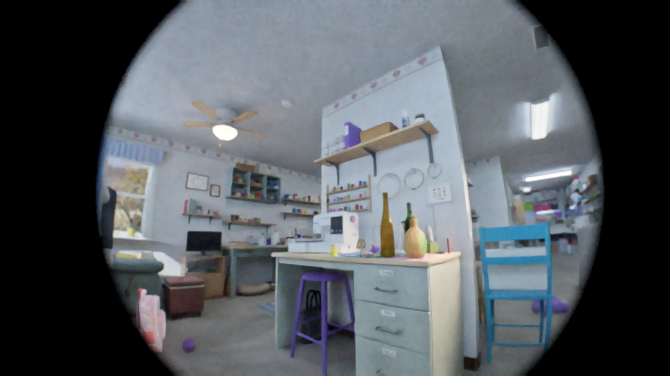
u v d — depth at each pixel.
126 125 2.572
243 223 3.775
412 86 1.809
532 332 1.549
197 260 3.190
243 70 1.907
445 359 0.994
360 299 1.201
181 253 3.035
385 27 1.533
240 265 3.694
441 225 1.497
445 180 1.525
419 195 1.635
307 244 1.706
